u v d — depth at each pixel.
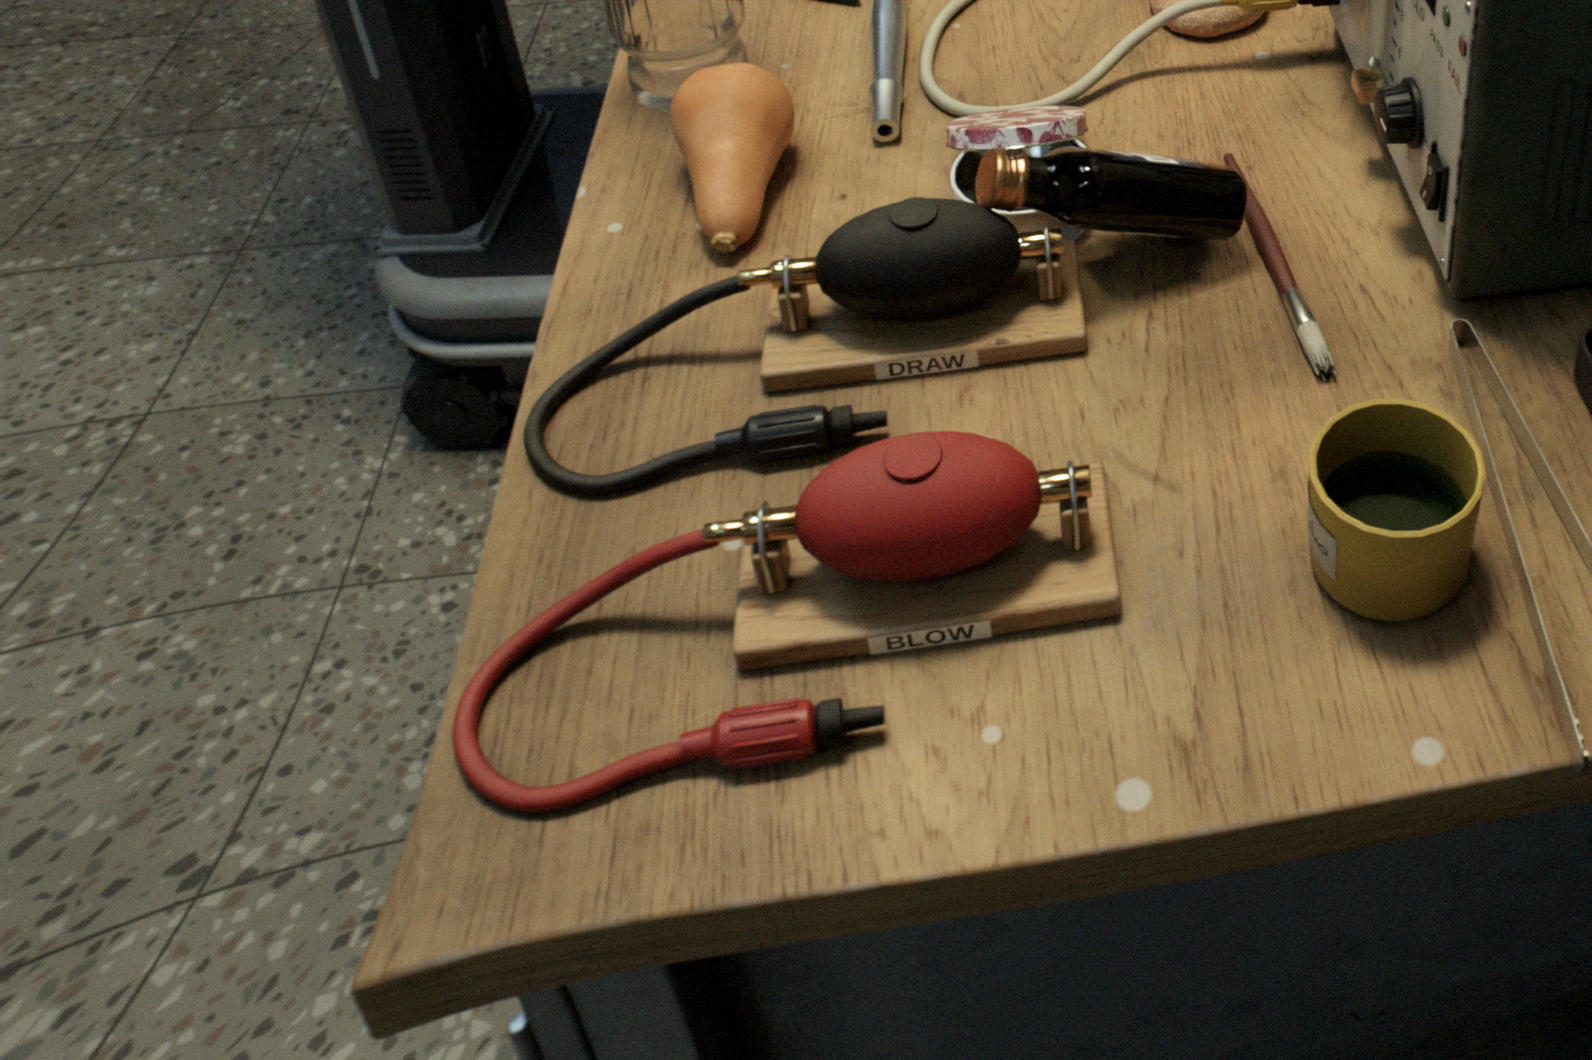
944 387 0.760
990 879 0.556
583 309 0.796
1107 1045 0.772
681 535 0.625
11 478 1.656
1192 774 0.590
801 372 0.749
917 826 0.566
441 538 1.606
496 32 1.714
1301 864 0.714
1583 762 0.586
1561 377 0.781
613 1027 0.610
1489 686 0.628
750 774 0.579
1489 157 0.759
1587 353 0.754
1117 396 0.759
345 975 1.237
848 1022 0.709
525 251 1.645
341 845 1.319
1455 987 0.819
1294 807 0.580
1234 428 0.743
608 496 0.692
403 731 1.410
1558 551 0.688
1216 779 0.589
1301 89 0.994
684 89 0.868
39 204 2.043
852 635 0.622
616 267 0.825
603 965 0.536
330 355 1.826
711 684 0.612
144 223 2.015
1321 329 0.804
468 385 1.660
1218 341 0.794
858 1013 0.706
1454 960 0.801
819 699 0.610
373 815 1.340
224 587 1.536
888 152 0.922
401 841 1.321
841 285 0.749
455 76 1.601
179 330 1.847
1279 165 0.924
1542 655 0.638
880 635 0.624
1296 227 0.874
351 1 1.478
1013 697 0.615
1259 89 0.993
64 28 2.416
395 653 1.481
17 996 1.261
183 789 1.365
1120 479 0.714
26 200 2.050
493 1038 1.196
